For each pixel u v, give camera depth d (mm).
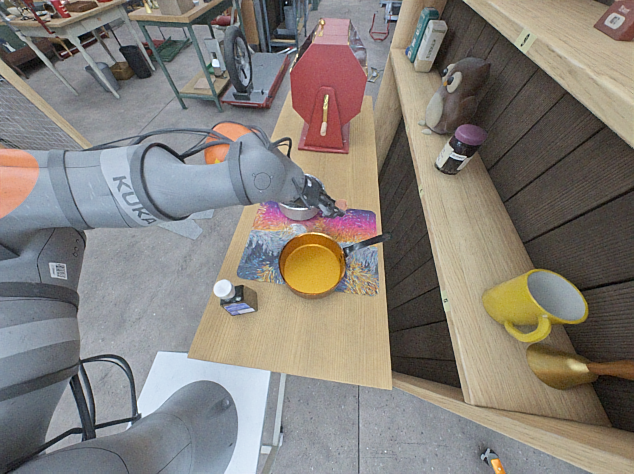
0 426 214
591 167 339
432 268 784
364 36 4220
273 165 342
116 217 303
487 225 464
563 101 392
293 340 550
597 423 285
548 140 412
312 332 561
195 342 547
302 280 634
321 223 753
